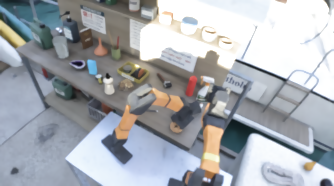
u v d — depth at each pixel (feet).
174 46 4.764
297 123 8.795
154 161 3.418
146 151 3.536
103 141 3.546
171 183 3.145
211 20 3.936
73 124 7.118
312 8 13.946
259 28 10.664
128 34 5.337
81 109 6.998
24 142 6.347
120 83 4.712
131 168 3.283
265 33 10.291
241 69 8.410
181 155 3.555
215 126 2.377
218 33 4.027
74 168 3.438
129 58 5.643
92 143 3.527
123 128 2.971
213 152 2.086
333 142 8.604
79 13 5.830
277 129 8.413
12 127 6.679
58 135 6.722
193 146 7.026
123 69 5.097
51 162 6.007
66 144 6.522
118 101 4.436
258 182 4.247
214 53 4.356
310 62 8.805
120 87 4.673
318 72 8.284
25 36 7.924
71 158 3.277
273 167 4.446
